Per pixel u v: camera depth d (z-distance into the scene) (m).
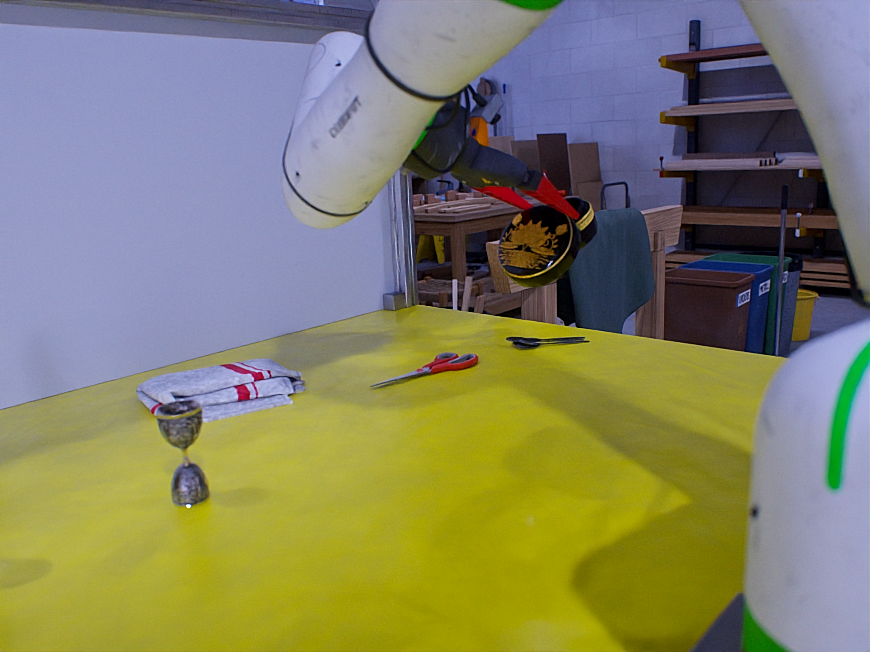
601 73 6.668
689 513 0.719
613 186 6.827
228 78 1.353
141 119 1.244
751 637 0.398
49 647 0.564
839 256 5.671
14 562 0.690
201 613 0.600
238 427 1.013
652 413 0.986
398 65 0.585
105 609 0.610
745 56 5.610
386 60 0.590
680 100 6.242
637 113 6.522
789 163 5.300
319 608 0.600
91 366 1.234
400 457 0.888
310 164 0.717
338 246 1.596
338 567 0.658
